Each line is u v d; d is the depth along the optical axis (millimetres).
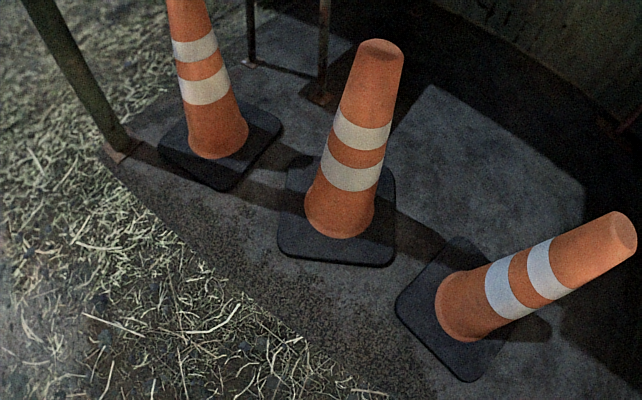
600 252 297
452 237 770
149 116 895
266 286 692
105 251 704
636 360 611
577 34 965
